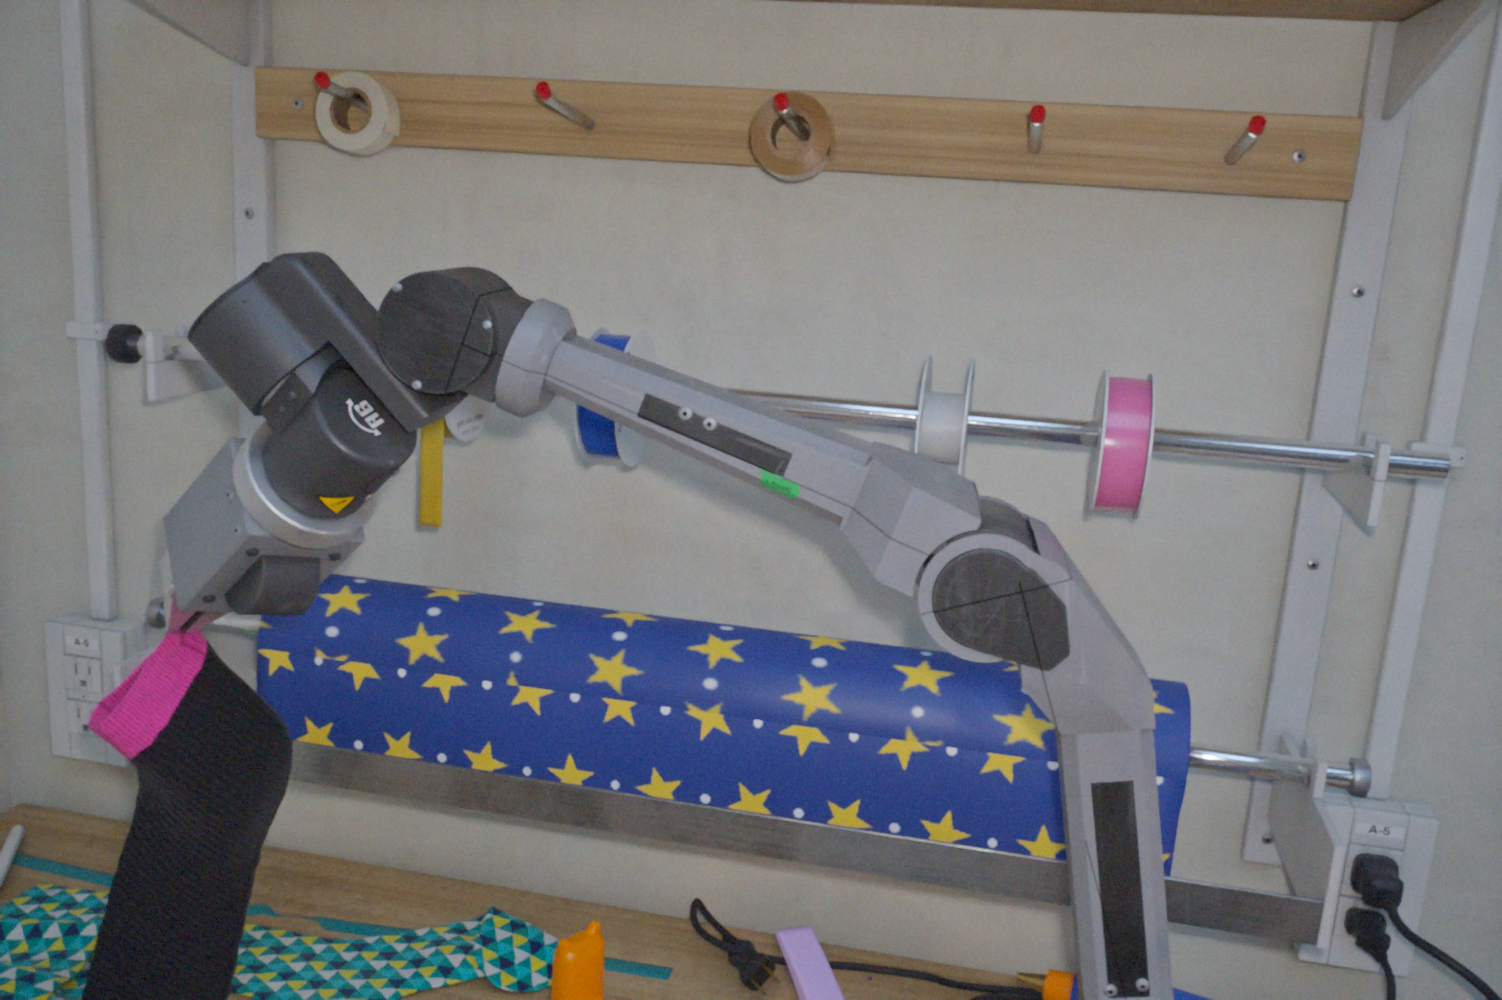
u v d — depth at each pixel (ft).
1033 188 2.839
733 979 3.096
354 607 2.930
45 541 3.574
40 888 3.272
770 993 3.050
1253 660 2.950
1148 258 2.819
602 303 3.099
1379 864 2.828
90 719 2.350
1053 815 2.618
